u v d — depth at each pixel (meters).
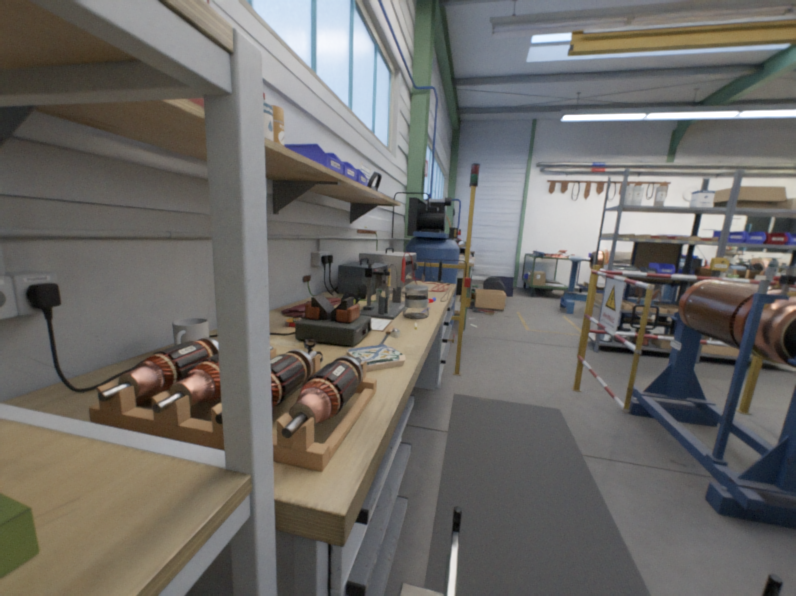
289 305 1.565
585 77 5.909
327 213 1.955
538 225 8.691
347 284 1.918
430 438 2.028
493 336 4.266
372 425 0.616
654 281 4.067
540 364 3.365
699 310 1.947
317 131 1.787
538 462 1.852
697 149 7.666
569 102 7.186
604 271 2.597
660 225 8.095
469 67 5.943
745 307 1.648
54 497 0.299
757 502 1.442
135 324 0.892
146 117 0.656
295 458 0.495
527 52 5.380
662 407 2.383
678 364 2.319
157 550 0.255
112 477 0.326
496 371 3.125
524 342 4.078
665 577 1.243
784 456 1.485
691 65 5.509
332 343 1.041
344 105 2.131
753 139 7.413
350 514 0.439
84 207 0.752
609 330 2.182
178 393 0.555
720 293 1.854
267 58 1.312
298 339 1.082
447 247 3.281
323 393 0.546
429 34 3.593
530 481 1.703
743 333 1.640
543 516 1.489
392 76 3.138
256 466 0.342
